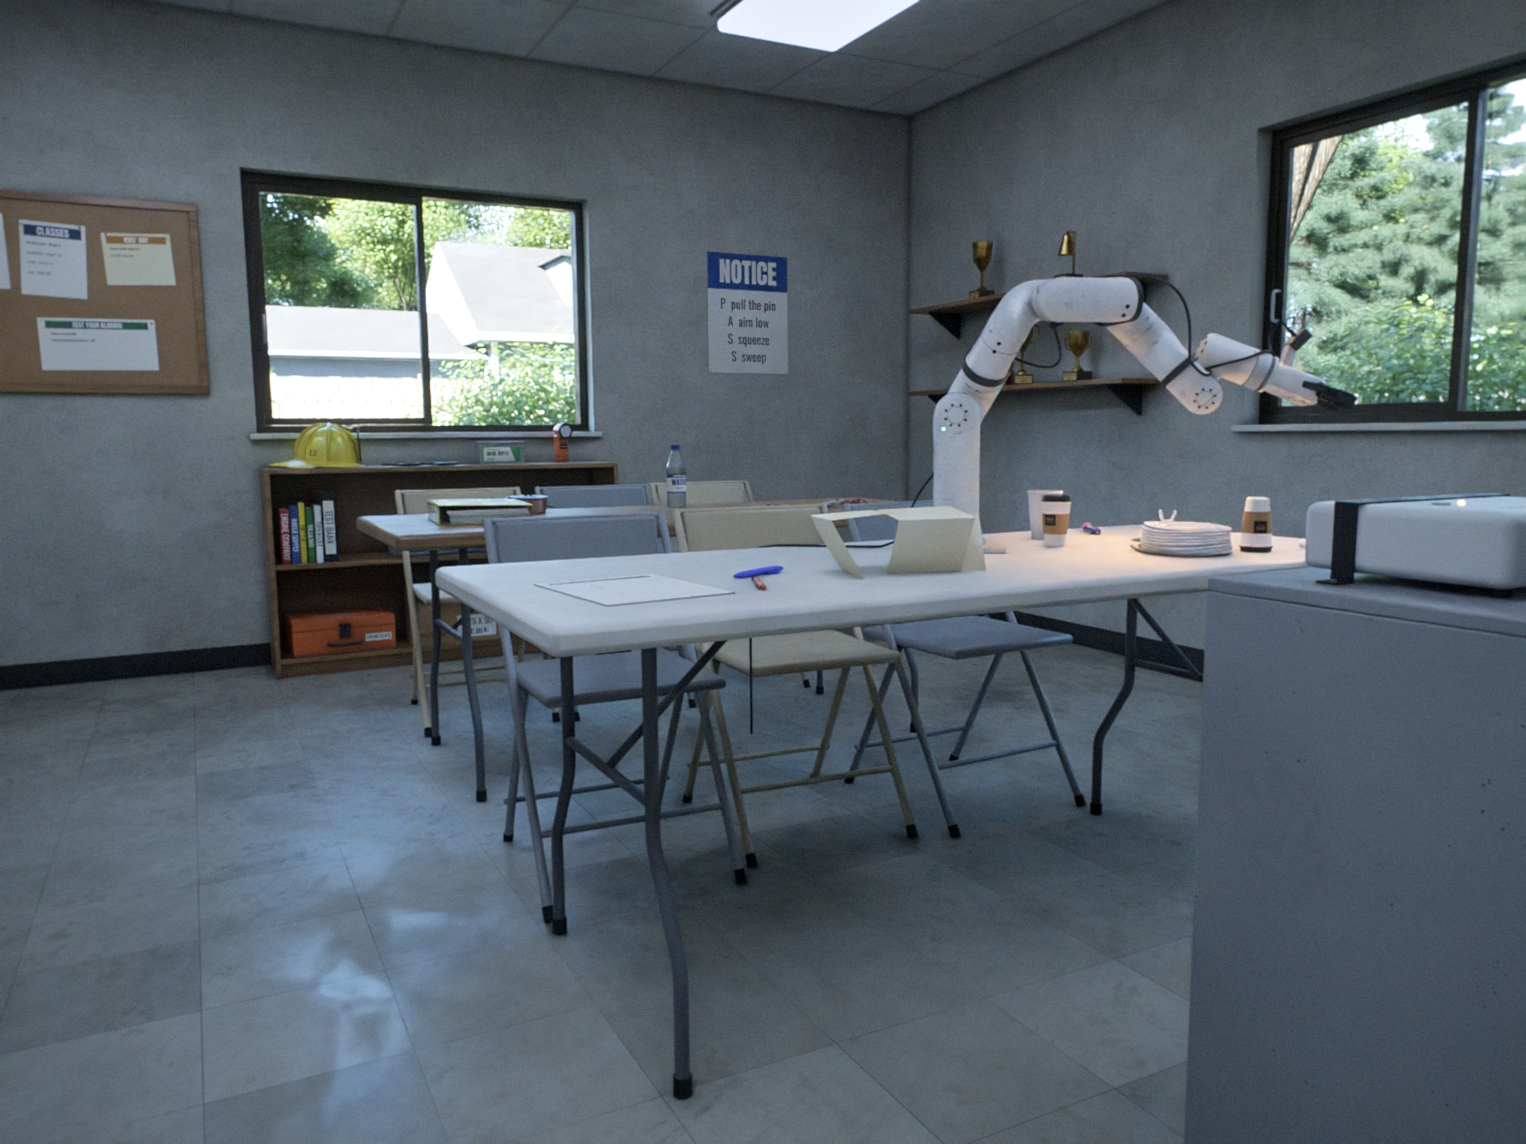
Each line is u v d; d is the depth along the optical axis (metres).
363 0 4.354
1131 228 4.672
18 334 4.257
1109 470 4.873
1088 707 3.957
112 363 4.409
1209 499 4.404
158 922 2.258
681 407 5.573
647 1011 1.894
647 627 1.473
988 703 4.027
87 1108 1.632
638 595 1.670
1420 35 3.550
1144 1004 1.904
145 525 4.534
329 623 4.616
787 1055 1.757
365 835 2.743
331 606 4.894
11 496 4.312
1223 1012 1.419
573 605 1.596
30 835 2.762
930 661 4.775
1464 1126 1.150
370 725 3.790
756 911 2.288
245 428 4.667
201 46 4.445
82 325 4.349
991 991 1.952
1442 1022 1.163
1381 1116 1.232
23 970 2.059
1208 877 1.426
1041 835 2.705
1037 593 1.781
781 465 5.873
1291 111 3.974
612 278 5.336
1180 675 2.567
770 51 4.972
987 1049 1.769
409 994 1.958
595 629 1.441
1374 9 3.679
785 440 5.868
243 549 4.713
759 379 5.759
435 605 3.388
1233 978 1.401
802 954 2.097
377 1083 1.689
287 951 2.126
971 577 1.869
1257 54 4.082
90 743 3.594
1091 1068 1.714
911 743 3.516
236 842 2.702
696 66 5.167
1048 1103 1.625
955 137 5.674
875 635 2.951
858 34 4.557
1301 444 4.025
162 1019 1.881
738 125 5.553
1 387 4.243
